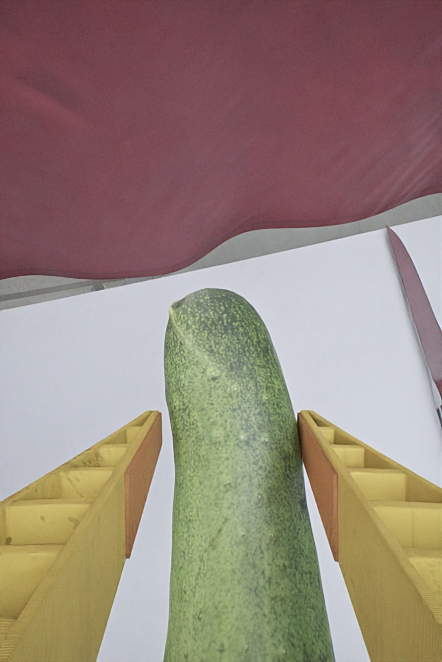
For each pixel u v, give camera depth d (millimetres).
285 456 141
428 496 99
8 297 574
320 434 133
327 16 308
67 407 379
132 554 328
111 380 389
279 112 357
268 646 119
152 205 366
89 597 84
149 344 403
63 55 275
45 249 410
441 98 366
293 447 145
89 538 83
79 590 78
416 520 90
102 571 92
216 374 146
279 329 404
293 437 147
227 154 370
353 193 424
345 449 122
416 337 395
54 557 76
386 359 387
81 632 80
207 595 127
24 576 77
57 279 558
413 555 75
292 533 133
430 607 63
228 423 141
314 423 144
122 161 331
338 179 410
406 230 449
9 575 77
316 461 126
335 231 1561
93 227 382
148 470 134
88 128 311
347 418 365
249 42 310
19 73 283
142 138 318
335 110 358
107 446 125
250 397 143
